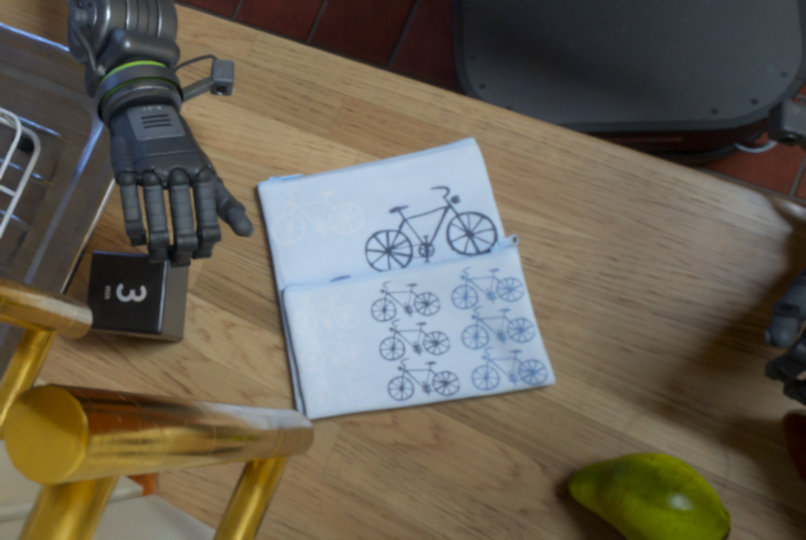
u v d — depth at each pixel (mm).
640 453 647
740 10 1324
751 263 686
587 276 723
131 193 646
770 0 1314
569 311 722
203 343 822
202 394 810
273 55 868
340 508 746
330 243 793
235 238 836
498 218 752
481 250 750
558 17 1415
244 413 197
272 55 868
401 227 778
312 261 795
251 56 876
